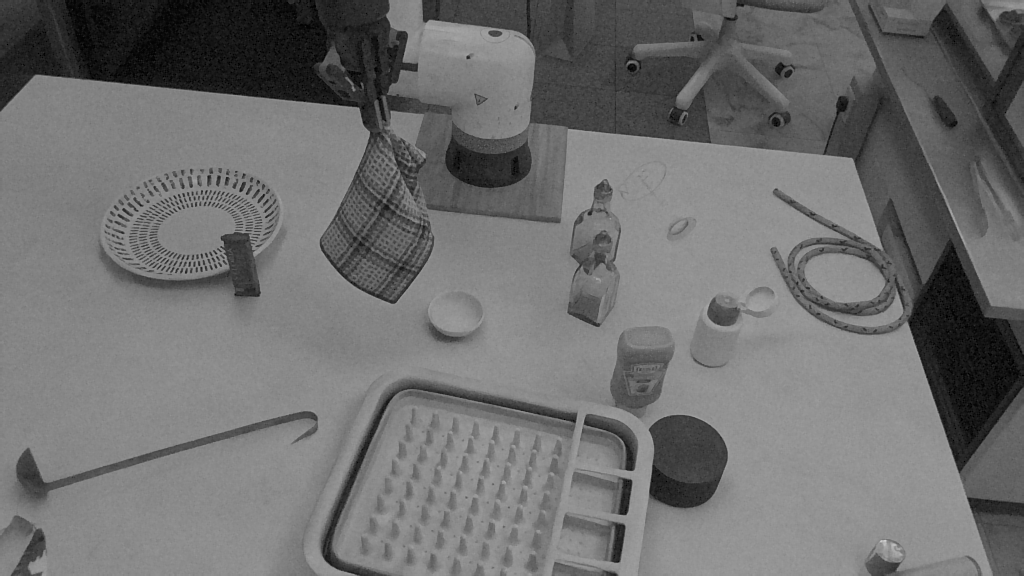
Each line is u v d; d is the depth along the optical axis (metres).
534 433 1.106
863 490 1.122
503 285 1.356
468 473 1.055
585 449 1.093
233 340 1.240
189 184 1.466
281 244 1.393
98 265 1.333
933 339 2.159
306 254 1.379
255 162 1.544
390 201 1.012
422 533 0.993
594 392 1.212
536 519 1.015
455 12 3.563
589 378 1.230
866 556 1.053
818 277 1.415
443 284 1.349
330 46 0.902
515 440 1.079
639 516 0.986
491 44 1.378
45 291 1.287
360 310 1.298
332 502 0.983
